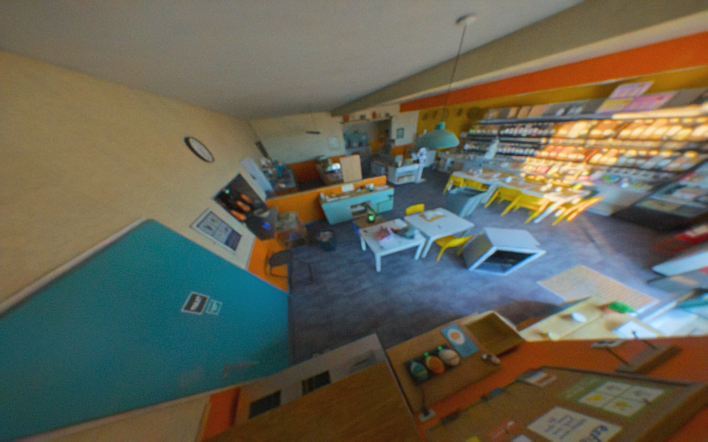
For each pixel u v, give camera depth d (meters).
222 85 1.492
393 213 4.058
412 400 0.929
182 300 0.886
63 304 0.530
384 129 9.616
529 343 1.223
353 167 3.378
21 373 0.426
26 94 0.694
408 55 1.335
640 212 2.745
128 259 0.741
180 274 0.938
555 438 0.424
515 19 0.971
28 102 0.690
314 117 5.726
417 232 2.068
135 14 0.588
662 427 0.352
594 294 1.924
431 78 1.827
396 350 1.136
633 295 1.869
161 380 0.672
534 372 0.743
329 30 0.841
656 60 1.978
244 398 0.948
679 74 2.288
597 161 2.994
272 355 1.387
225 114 3.218
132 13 0.582
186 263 1.003
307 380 1.213
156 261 0.848
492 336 1.402
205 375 0.835
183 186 1.324
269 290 1.804
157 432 0.634
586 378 0.592
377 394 0.680
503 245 1.832
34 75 0.746
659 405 0.399
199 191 1.484
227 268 1.325
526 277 2.206
